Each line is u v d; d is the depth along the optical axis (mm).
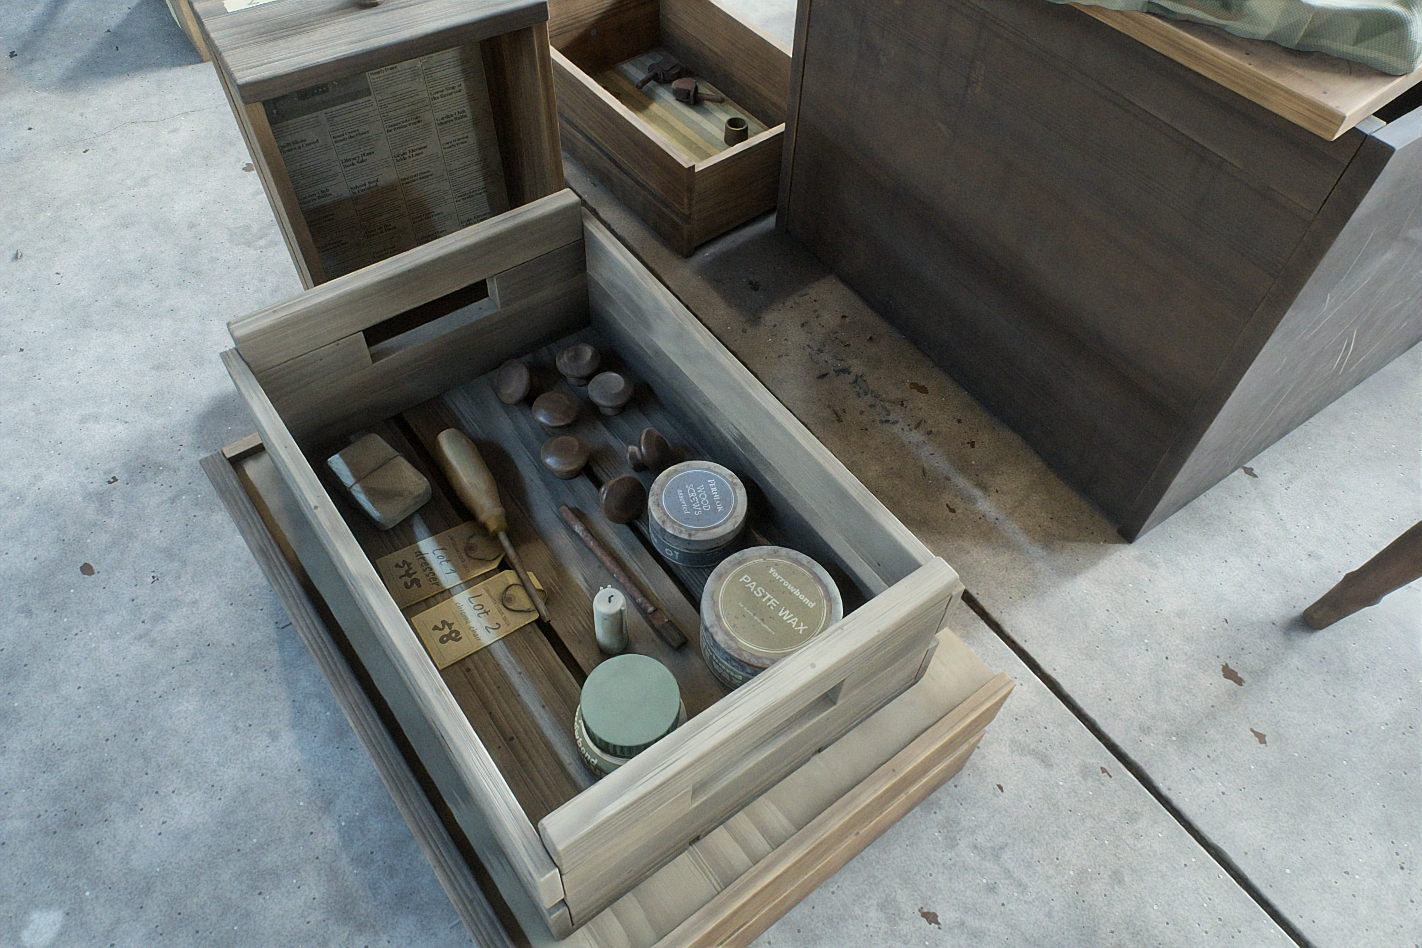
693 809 583
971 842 797
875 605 578
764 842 643
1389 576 837
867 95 992
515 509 778
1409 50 620
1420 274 897
